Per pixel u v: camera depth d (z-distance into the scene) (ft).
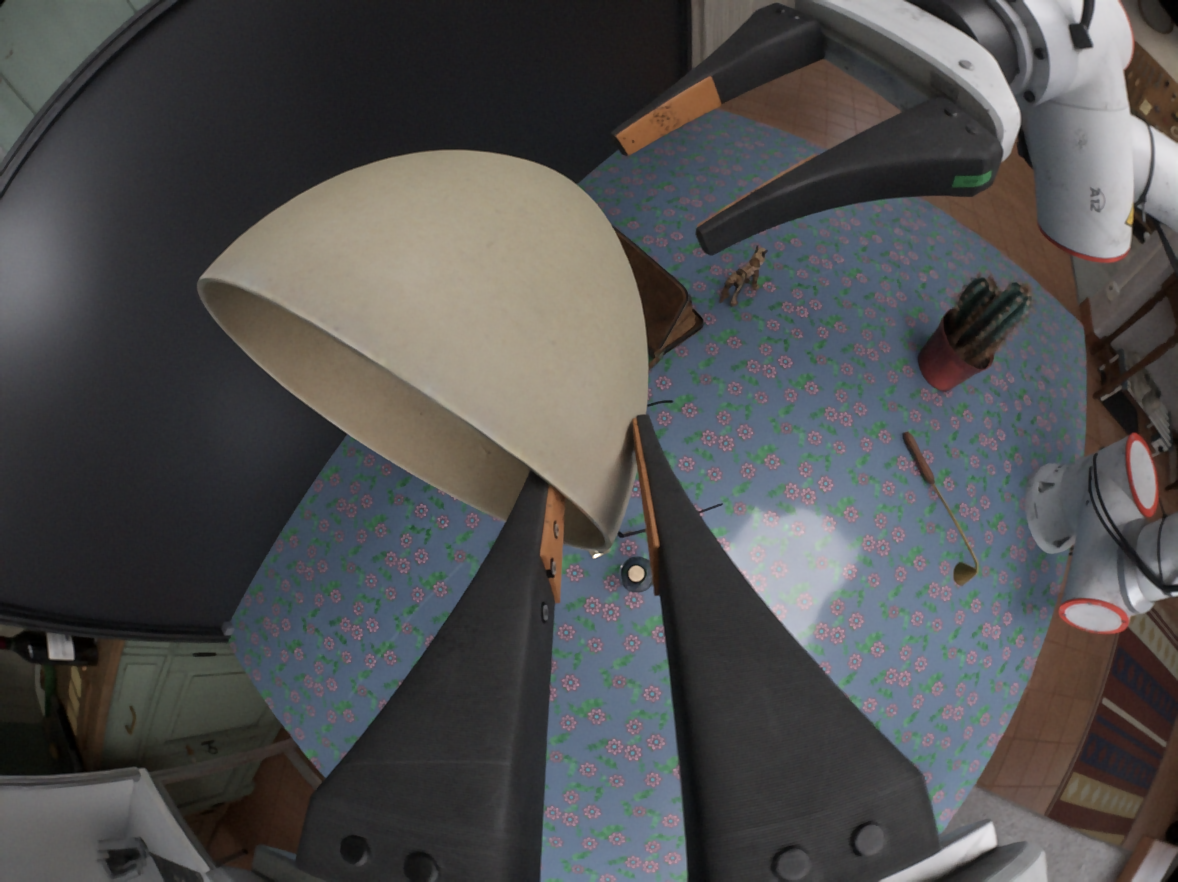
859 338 1.817
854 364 1.779
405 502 1.885
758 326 1.915
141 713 1.729
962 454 1.545
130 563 1.114
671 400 1.834
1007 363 1.628
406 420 0.766
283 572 1.862
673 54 2.211
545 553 0.257
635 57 1.987
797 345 1.853
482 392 0.258
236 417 1.413
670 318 1.711
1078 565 0.872
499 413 0.265
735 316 1.949
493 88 1.492
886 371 1.741
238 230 1.031
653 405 1.860
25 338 0.465
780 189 0.345
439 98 1.335
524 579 0.236
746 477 1.696
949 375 1.524
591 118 2.115
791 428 1.732
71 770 0.960
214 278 0.232
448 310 0.253
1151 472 0.670
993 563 1.350
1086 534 0.884
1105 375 3.493
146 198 0.672
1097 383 3.523
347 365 0.679
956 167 0.256
